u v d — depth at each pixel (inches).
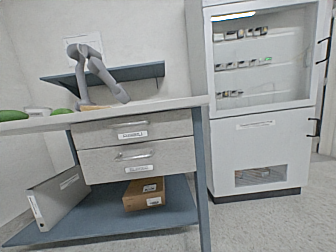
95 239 21.38
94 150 10.98
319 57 19.79
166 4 29.05
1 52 27.89
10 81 28.86
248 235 18.65
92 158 11.13
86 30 29.91
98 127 10.58
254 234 18.68
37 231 19.41
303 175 23.87
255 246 17.04
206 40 19.13
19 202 27.61
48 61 31.15
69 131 31.74
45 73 31.68
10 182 26.53
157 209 20.78
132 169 11.31
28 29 29.73
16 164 27.96
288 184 24.22
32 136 32.02
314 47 19.52
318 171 32.93
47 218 19.25
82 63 20.71
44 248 20.95
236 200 25.70
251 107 21.21
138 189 22.59
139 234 21.23
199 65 23.06
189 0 23.95
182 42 30.65
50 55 30.88
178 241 19.13
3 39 28.57
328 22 36.88
